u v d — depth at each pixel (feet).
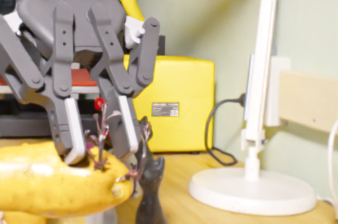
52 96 1.233
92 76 1.384
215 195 2.860
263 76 3.091
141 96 3.843
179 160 3.850
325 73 3.099
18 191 1.222
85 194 1.221
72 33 1.299
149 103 3.859
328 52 3.080
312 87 2.997
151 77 1.346
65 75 1.254
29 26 1.305
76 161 1.211
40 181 1.230
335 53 3.025
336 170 2.986
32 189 1.227
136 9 4.397
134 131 1.255
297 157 3.319
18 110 4.675
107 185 1.229
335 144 3.000
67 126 1.211
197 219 2.692
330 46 3.066
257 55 3.130
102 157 1.206
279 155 3.498
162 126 3.886
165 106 3.888
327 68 3.084
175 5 5.188
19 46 1.245
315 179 3.152
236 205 2.785
